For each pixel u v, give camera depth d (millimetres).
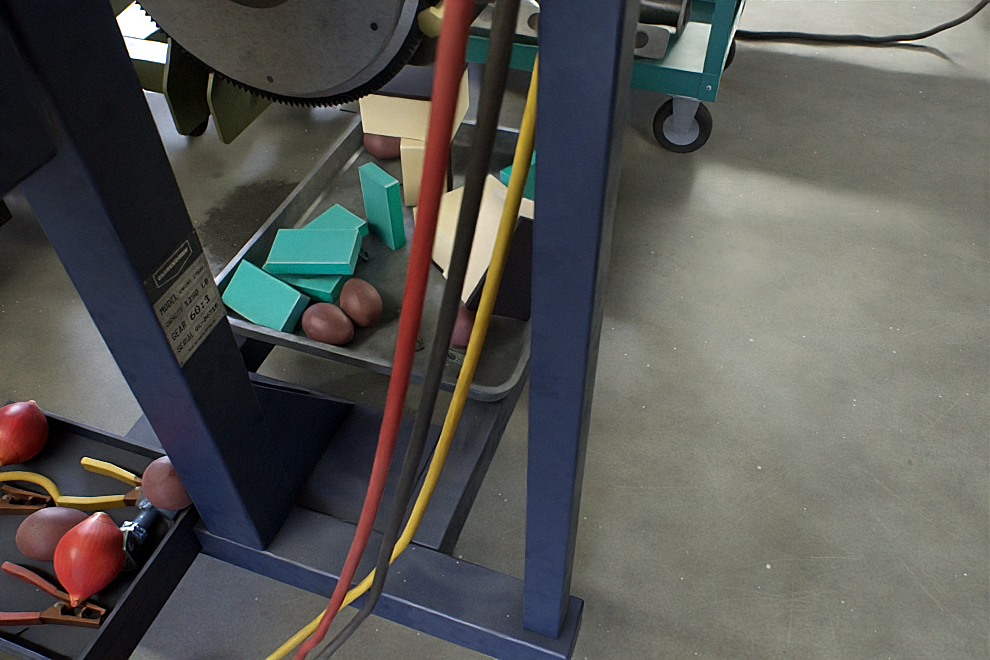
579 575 1072
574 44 363
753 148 1767
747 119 1849
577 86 377
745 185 1673
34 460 996
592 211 426
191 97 1662
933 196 1638
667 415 1257
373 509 543
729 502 1147
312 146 1796
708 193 1655
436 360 468
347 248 1154
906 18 2194
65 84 495
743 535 1110
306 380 1317
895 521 1122
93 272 612
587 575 1072
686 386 1297
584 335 495
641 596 1050
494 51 331
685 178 1693
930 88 1935
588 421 603
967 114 1852
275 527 919
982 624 1018
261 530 888
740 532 1113
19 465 991
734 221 1590
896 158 1733
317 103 786
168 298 638
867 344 1356
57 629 845
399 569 894
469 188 381
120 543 858
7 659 1004
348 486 976
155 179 592
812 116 1855
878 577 1064
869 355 1339
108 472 969
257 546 901
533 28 1682
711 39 1518
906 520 1123
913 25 2164
